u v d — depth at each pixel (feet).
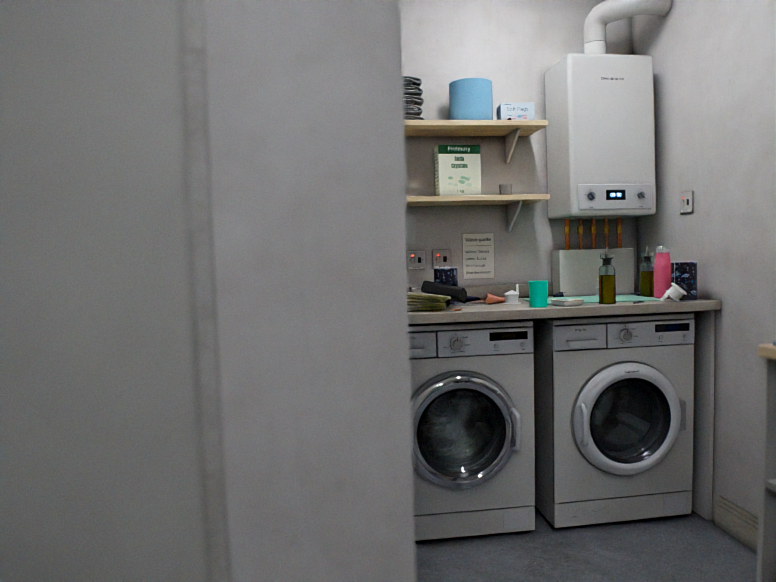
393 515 3.323
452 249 9.281
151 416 3.332
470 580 6.666
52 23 3.160
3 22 3.130
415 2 9.014
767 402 4.819
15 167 3.179
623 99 8.478
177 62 3.246
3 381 3.231
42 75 3.169
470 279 9.338
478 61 9.171
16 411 3.247
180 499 3.374
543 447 8.094
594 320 7.658
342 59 3.159
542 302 7.462
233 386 3.187
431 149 9.162
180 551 3.390
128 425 3.320
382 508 3.314
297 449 3.243
